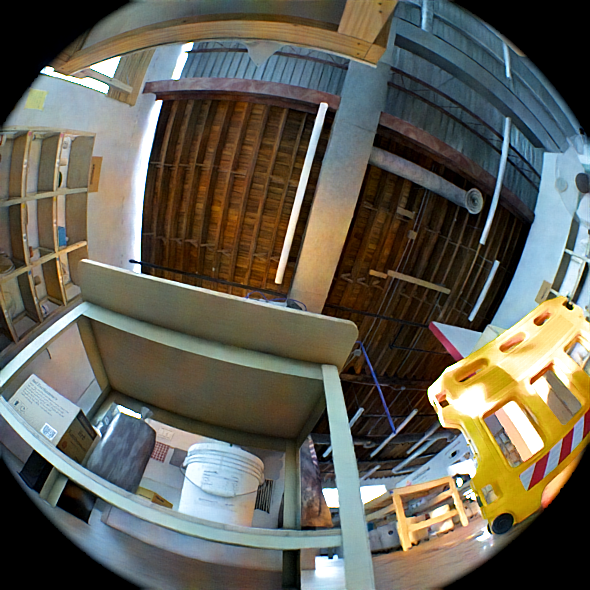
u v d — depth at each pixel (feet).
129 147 7.274
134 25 0.774
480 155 9.048
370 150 7.370
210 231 11.158
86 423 1.346
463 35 4.774
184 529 0.776
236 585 1.005
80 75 1.036
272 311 2.463
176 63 6.903
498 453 1.708
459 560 0.648
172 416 3.329
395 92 8.170
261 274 12.156
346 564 0.692
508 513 0.861
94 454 1.059
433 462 19.127
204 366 2.841
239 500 1.363
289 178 9.602
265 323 2.529
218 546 3.062
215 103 8.023
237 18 0.822
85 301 2.435
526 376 2.261
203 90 6.940
